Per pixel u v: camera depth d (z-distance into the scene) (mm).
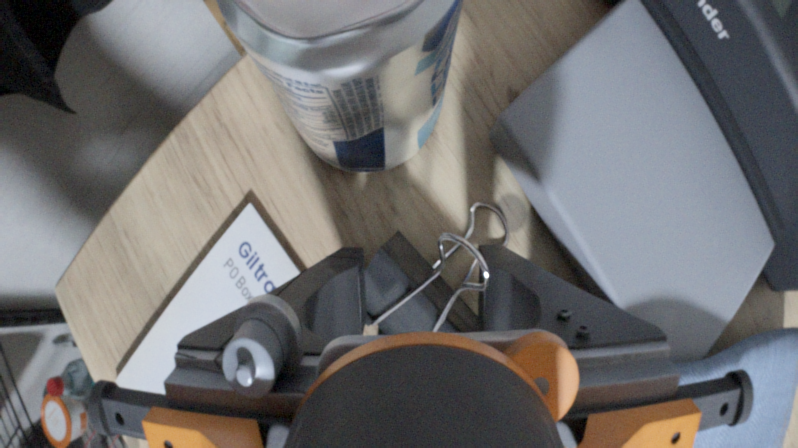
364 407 63
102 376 203
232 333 117
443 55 135
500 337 85
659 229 174
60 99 321
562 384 82
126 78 499
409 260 187
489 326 165
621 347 104
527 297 141
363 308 178
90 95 462
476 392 65
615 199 175
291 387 100
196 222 207
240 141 209
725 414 94
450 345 76
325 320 150
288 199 207
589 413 95
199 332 117
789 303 201
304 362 106
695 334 172
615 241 174
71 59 394
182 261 206
